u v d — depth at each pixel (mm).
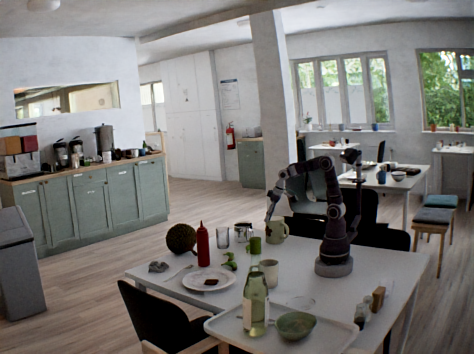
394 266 1349
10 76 4436
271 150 4146
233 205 5792
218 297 1426
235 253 1855
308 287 1370
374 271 1360
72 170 4432
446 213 2428
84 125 5072
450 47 3858
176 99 8277
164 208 5295
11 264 2813
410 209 4185
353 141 5512
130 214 4966
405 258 1389
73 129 4979
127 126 5473
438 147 3837
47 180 4272
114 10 3872
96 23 4363
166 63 8323
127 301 1516
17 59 4473
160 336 1382
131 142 5523
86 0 3383
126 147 5476
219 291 1475
